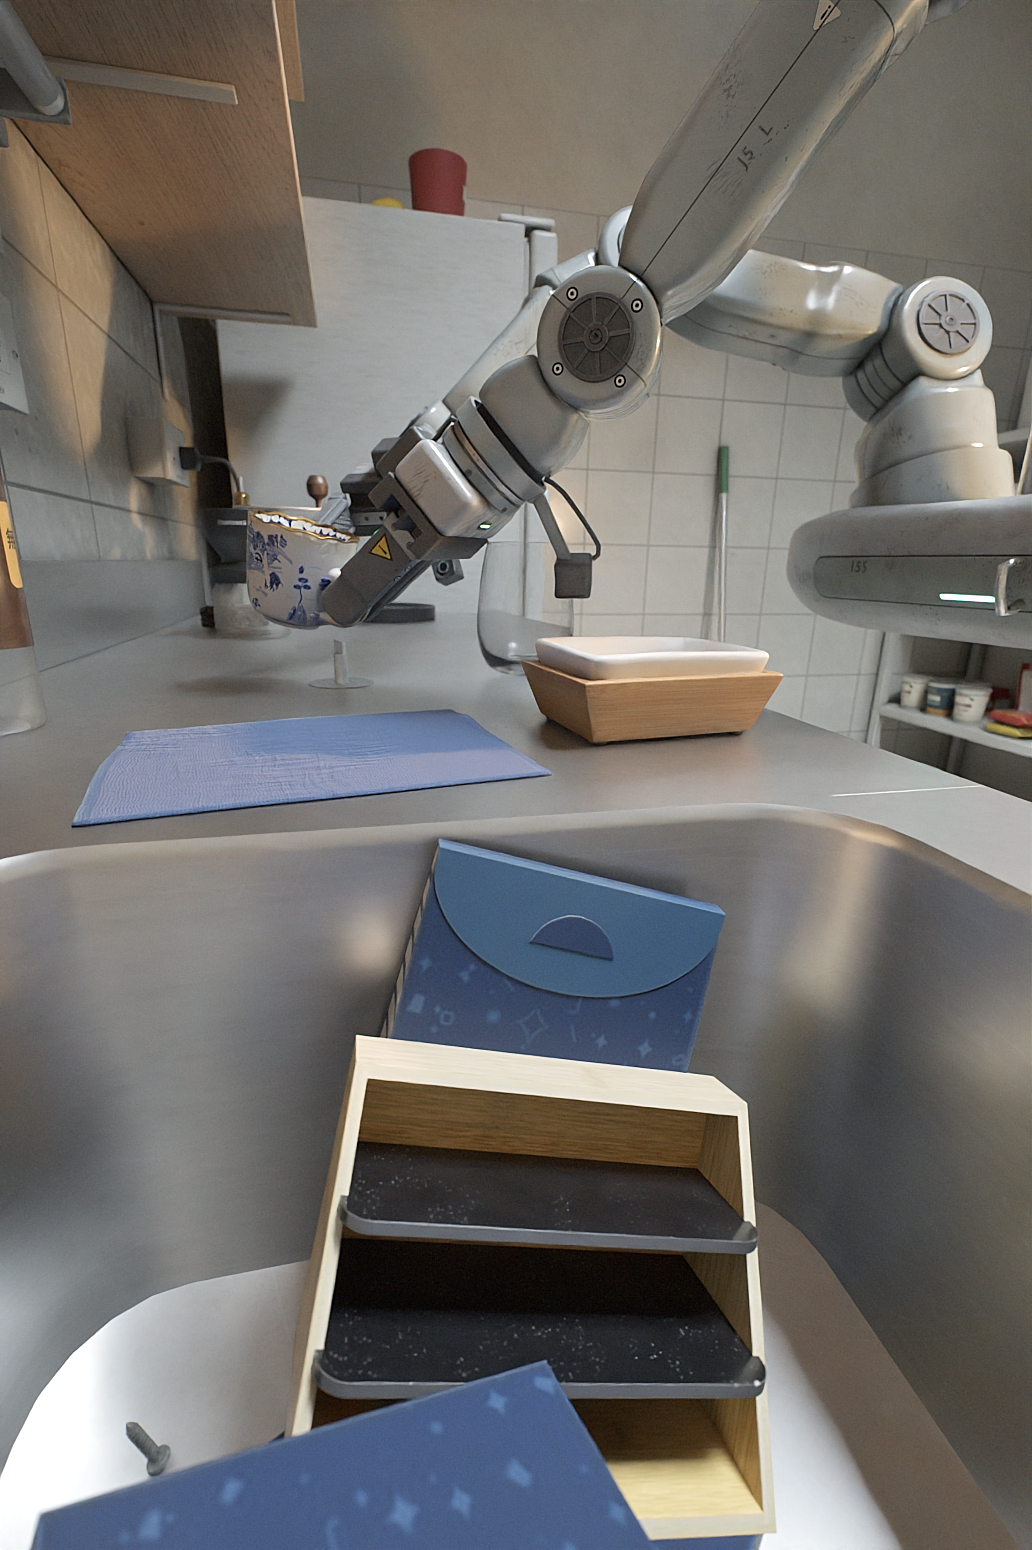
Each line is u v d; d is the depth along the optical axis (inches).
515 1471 6.11
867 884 10.48
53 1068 9.40
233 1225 10.99
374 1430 6.16
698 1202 9.28
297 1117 10.80
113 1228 10.35
